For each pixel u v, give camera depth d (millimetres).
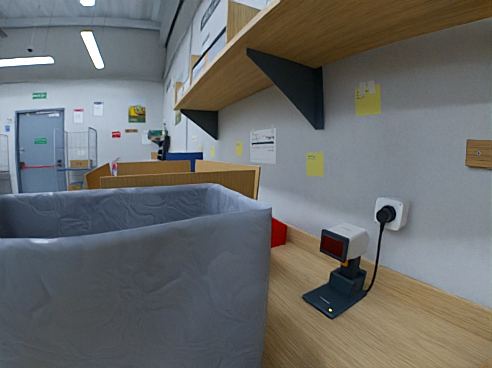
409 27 292
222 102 1125
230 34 527
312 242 640
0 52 2457
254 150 988
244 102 1054
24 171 3195
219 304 131
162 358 117
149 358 112
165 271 112
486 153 231
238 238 131
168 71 3808
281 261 603
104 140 3973
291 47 472
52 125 3424
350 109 519
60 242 75
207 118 1358
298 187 732
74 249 79
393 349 243
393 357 227
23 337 66
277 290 461
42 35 2879
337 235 365
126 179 272
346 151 544
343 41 408
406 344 245
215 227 125
